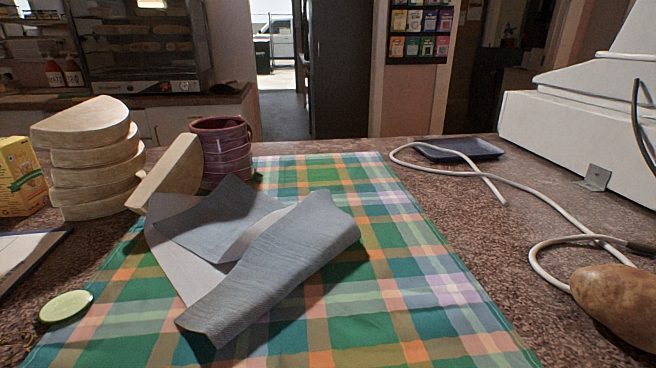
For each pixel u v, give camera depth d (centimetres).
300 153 70.2
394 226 43.4
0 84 182.3
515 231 42.3
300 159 66.5
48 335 27.9
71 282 34.0
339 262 36.6
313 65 323.7
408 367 25.0
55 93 183.0
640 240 40.3
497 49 416.6
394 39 217.4
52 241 39.9
